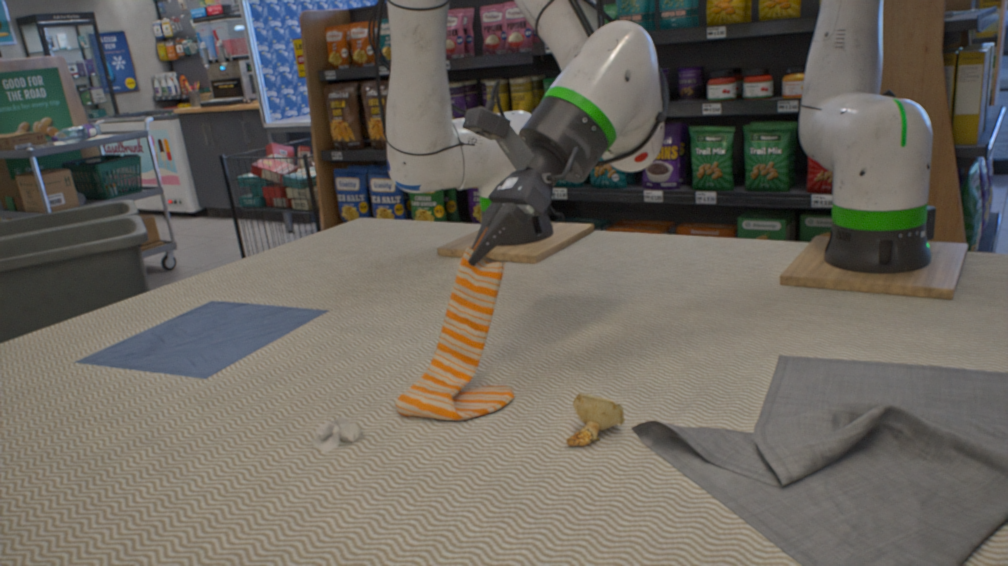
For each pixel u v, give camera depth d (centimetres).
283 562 67.4
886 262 117.7
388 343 114.9
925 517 63.9
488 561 64.7
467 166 146.7
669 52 249.6
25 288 153.4
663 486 72.5
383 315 127.2
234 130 585.5
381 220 197.8
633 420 85.2
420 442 85.3
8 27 788.4
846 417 78.5
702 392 89.8
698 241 149.8
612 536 66.2
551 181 89.9
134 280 163.5
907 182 112.9
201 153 617.1
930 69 179.7
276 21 533.0
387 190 296.8
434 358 95.5
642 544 64.8
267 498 77.6
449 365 94.1
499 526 69.2
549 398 92.3
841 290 116.7
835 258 121.4
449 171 146.5
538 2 115.8
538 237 155.0
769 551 62.3
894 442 74.3
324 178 315.1
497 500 73.1
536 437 83.8
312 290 144.9
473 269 91.9
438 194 285.1
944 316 103.4
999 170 505.7
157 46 920.0
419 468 80.1
